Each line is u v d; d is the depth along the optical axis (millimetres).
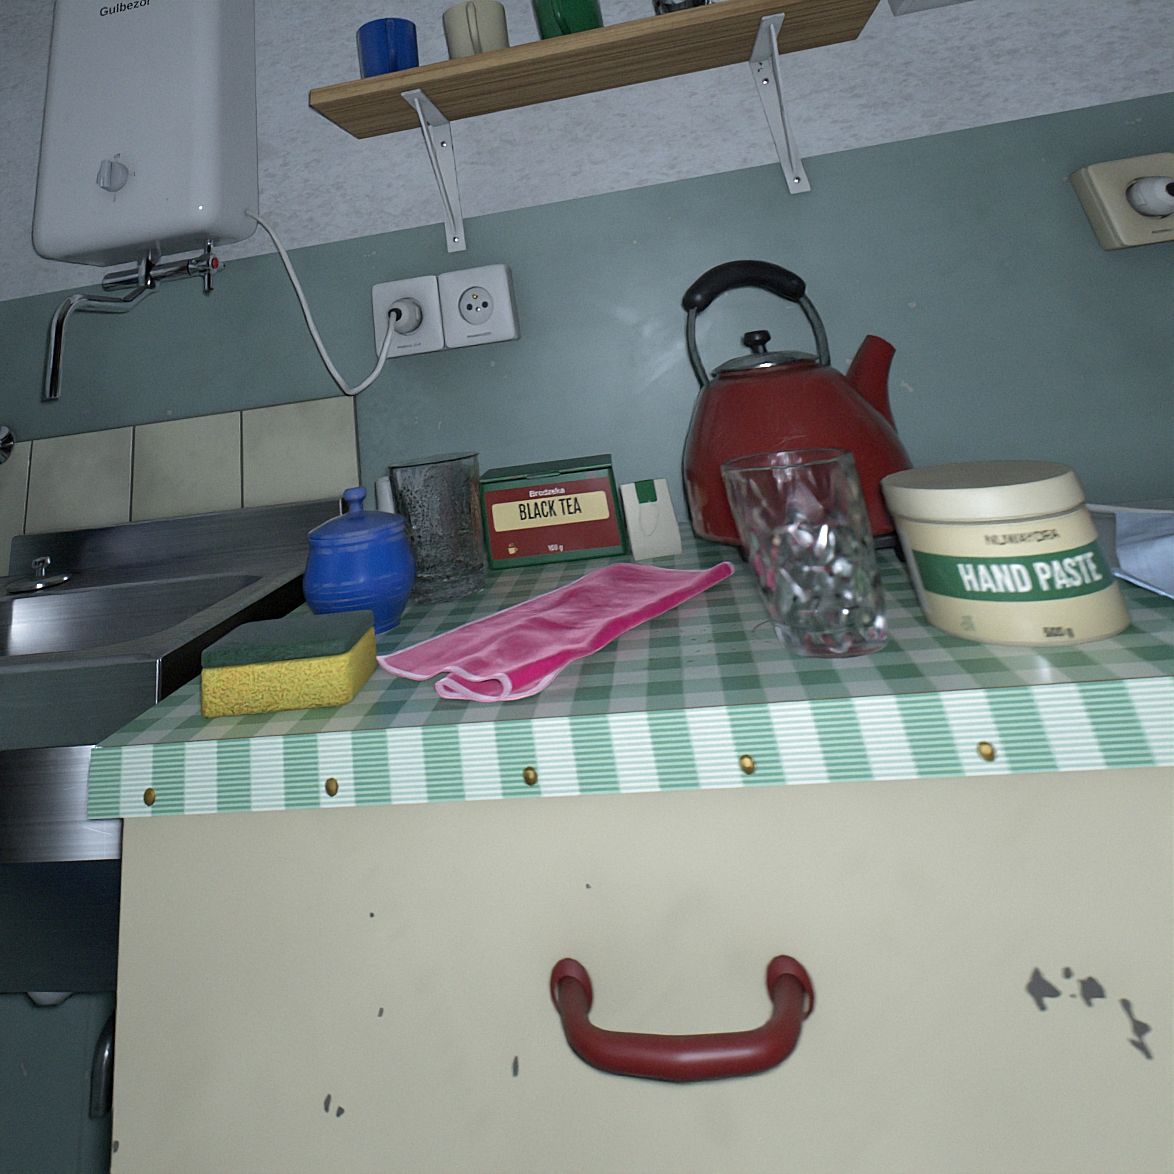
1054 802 355
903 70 948
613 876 381
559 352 920
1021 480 433
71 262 1120
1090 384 789
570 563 712
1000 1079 329
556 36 946
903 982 346
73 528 970
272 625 514
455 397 928
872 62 960
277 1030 389
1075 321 812
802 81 972
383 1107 370
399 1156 362
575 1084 358
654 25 869
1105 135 870
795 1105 339
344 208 1052
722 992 358
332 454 930
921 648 419
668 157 976
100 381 1041
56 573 913
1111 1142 316
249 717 455
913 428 810
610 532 721
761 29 888
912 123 923
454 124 1061
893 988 346
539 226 981
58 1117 764
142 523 944
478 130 1049
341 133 1096
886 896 357
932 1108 330
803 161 936
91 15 1089
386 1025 381
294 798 410
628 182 976
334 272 1022
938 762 357
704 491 644
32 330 1094
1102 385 787
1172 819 345
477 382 929
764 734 375
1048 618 401
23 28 1311
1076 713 353
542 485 745
